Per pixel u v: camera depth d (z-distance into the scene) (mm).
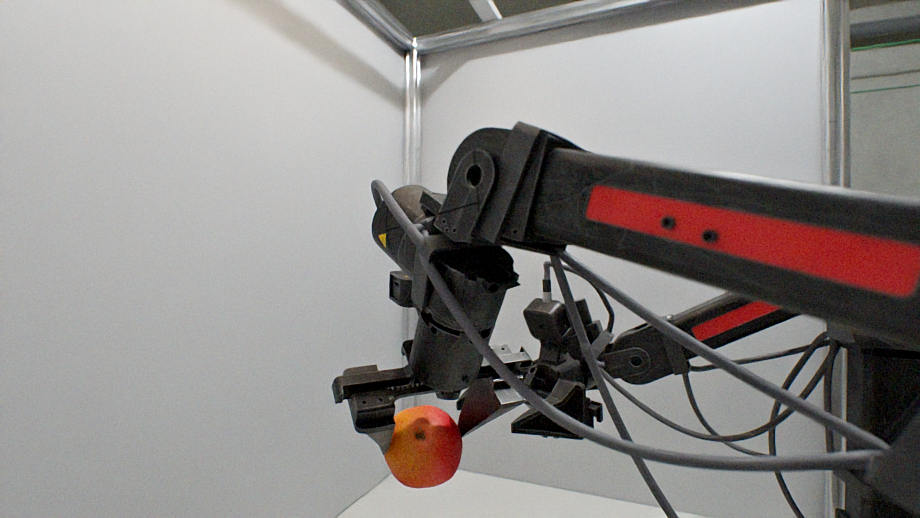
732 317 505
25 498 407
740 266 180
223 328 598
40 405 418
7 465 396
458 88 1022
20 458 404
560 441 924
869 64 1758
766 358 546
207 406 576
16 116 402
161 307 522
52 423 426
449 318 303
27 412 409
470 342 316
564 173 236
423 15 1827
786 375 776
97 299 461
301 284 733
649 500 857
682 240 196
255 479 647
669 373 524
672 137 850
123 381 484
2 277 393
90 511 455
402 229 323
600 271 897
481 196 261
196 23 563
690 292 835
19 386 404
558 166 238
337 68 820
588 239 226
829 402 515
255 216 648
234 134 615
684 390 837
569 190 233
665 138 854
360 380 332
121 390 482
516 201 252
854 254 157
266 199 666
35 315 414
